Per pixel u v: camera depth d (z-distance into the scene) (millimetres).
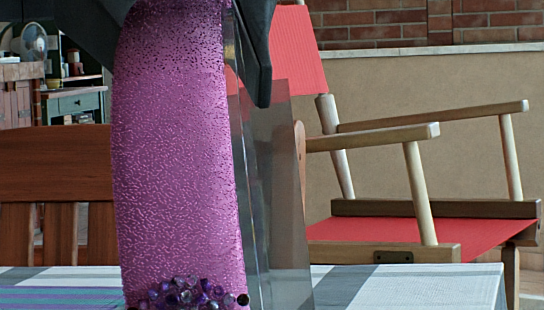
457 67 6706
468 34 6850
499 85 6673
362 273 1261
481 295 1132
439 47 6700
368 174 6842
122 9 445
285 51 2155
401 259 1747
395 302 1119
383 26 6930
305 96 6871
